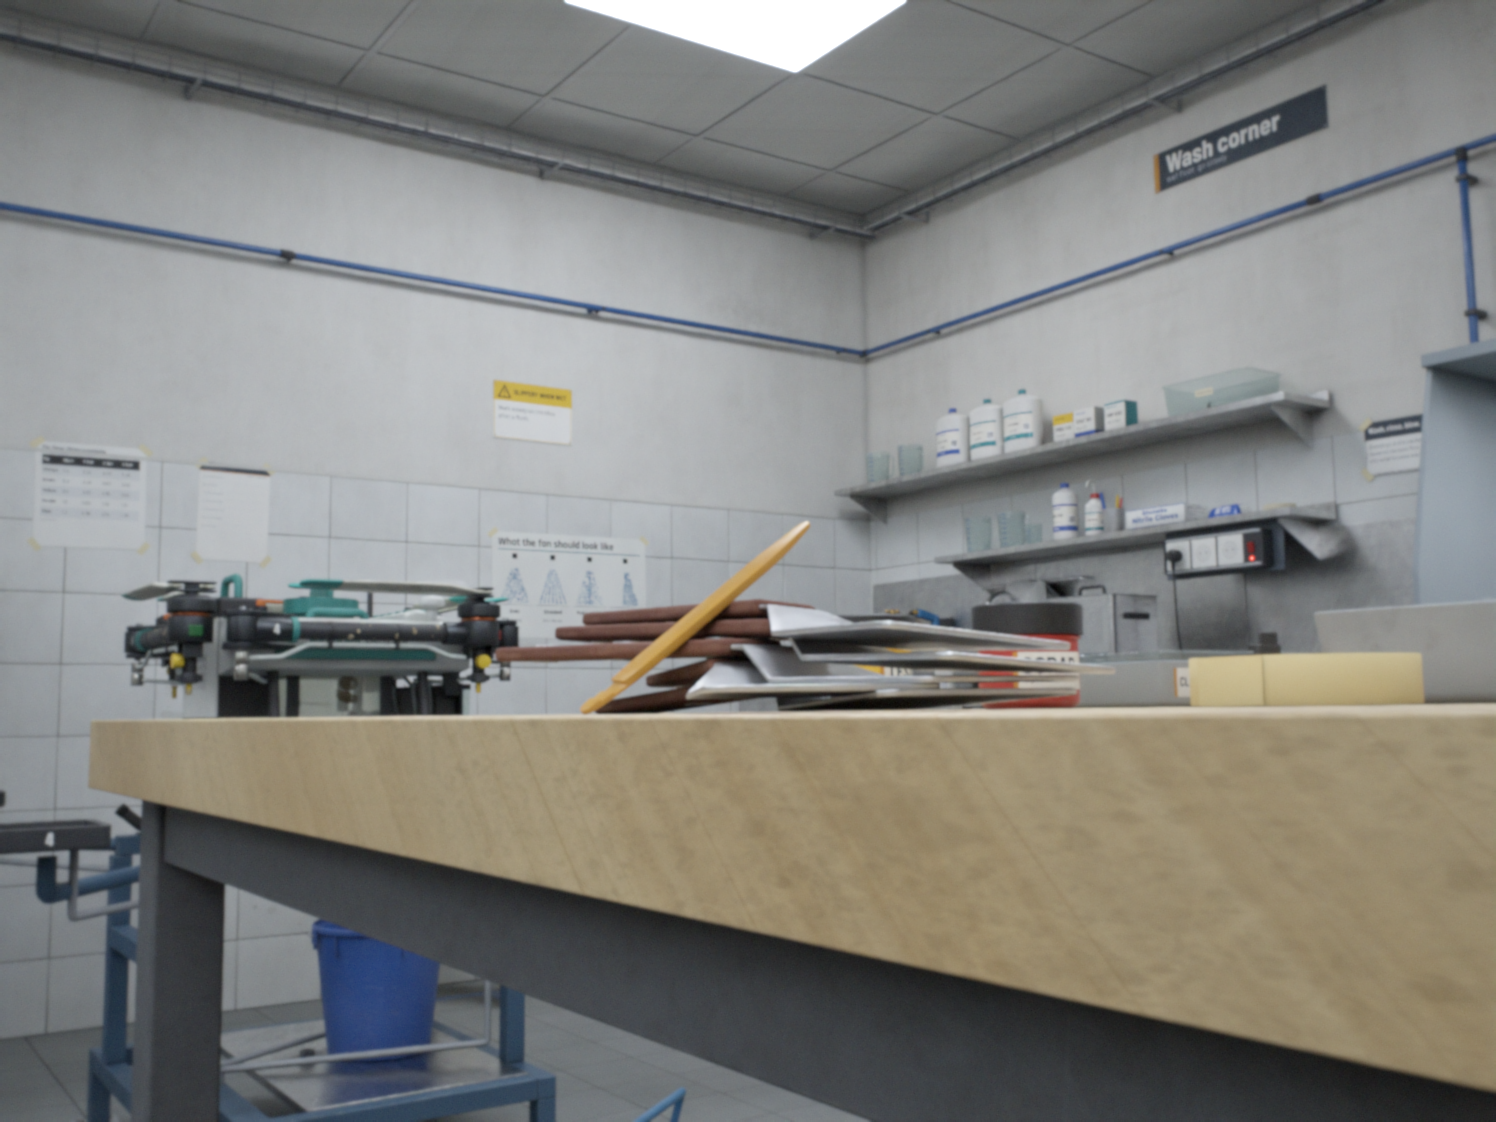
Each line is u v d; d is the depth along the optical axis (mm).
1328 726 164
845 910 237
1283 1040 167
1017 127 4952
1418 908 154
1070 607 829
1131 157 4638
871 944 231
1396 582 3787
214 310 4290
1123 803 189
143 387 4152
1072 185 4849
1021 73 4525
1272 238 4174
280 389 4381
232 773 563
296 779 492
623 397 5080
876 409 5674
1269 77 4211
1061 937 197
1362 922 160
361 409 4522
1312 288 4054
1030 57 4419
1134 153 4628
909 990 266
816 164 5265
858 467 5671
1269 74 4211
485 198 4843
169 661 3044
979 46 4342
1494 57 3646
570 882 319
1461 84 3716
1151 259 4547
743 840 263
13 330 3970
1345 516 3932
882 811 230
